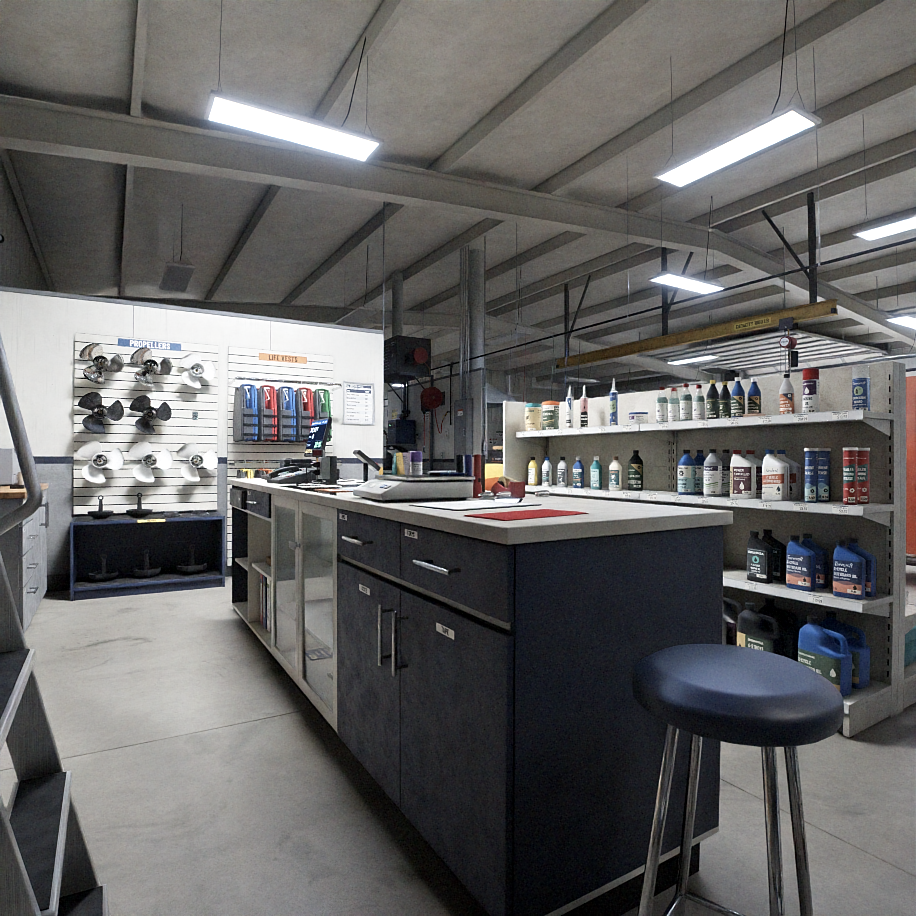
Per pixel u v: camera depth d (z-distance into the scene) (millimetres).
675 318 13331
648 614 1363
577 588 1250
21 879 674
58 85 4453
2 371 1002
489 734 1208
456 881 1467
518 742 1168
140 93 4472
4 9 3643
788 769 1002
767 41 4640
